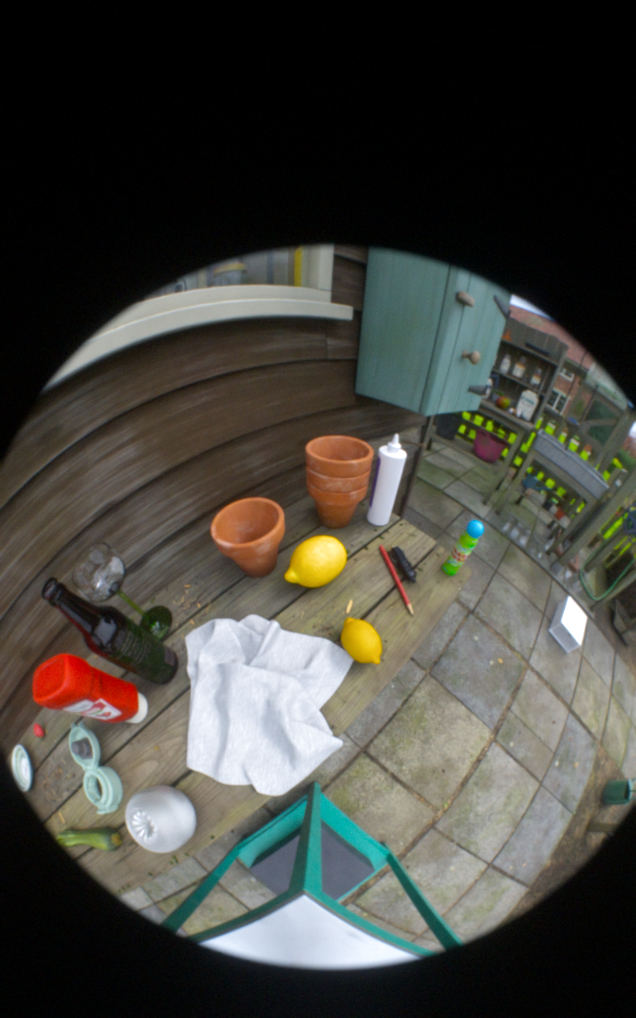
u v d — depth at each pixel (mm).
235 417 311
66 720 238
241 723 273
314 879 195
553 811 688
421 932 418
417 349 266
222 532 340
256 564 355
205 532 439
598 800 636
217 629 310
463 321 198
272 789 244
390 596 391
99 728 248
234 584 396
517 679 1095
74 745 180
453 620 1264
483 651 1177
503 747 921
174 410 234
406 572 397
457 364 290
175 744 260
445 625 1246
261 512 364
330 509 406
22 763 154
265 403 327
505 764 873
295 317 218
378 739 959
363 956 90
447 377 307
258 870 482
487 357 321
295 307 181
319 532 456
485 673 1115
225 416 298
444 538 1585
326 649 333
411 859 669
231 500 440
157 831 150
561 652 1178
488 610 1309
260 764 259
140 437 224
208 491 379
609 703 974
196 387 232
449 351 250
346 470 326
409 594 395
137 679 298
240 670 279
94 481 208
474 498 1901
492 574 1455
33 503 144
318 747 267
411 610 373
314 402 388
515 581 1442
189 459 314
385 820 775
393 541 454
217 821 215
